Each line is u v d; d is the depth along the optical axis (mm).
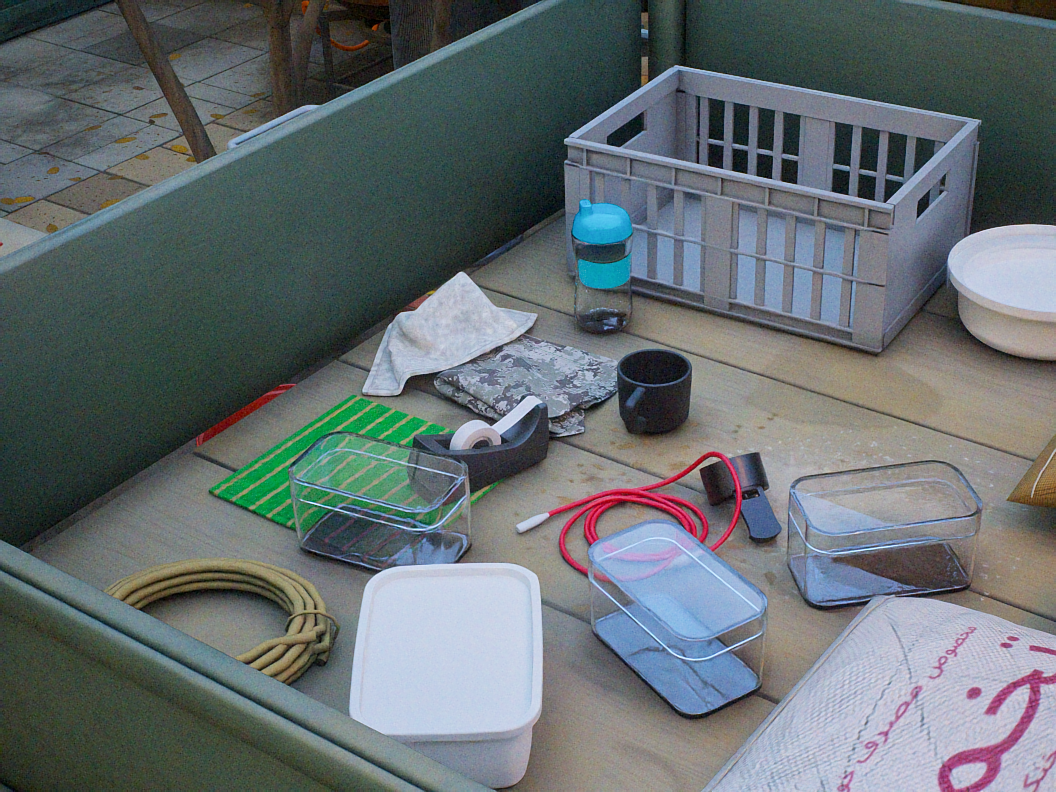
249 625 1667
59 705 1291
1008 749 1270
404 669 1482
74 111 4886
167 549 1781
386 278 2154
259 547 1778
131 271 1796
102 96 4979
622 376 1904
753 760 1331
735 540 1757
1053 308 2056
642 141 2335
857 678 1376
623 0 2414
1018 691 1330
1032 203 2259
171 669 1143
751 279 2233
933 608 1468
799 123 2422
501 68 2225
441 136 2163
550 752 1500
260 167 1910
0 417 1708
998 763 1257
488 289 2262
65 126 4790
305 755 1083
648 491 1839
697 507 1810
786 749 1316
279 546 1778
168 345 1872
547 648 1621
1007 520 1769
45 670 1279
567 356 2083
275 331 2011
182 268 1856
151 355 1856
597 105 2438
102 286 1769
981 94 2234
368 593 1562
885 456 1880
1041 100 2188
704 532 1758
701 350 2095
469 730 1400
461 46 2152
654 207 2141
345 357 2113
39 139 4715
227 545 1783
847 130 2380
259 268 1956
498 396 1964
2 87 5074
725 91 2340
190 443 3043
